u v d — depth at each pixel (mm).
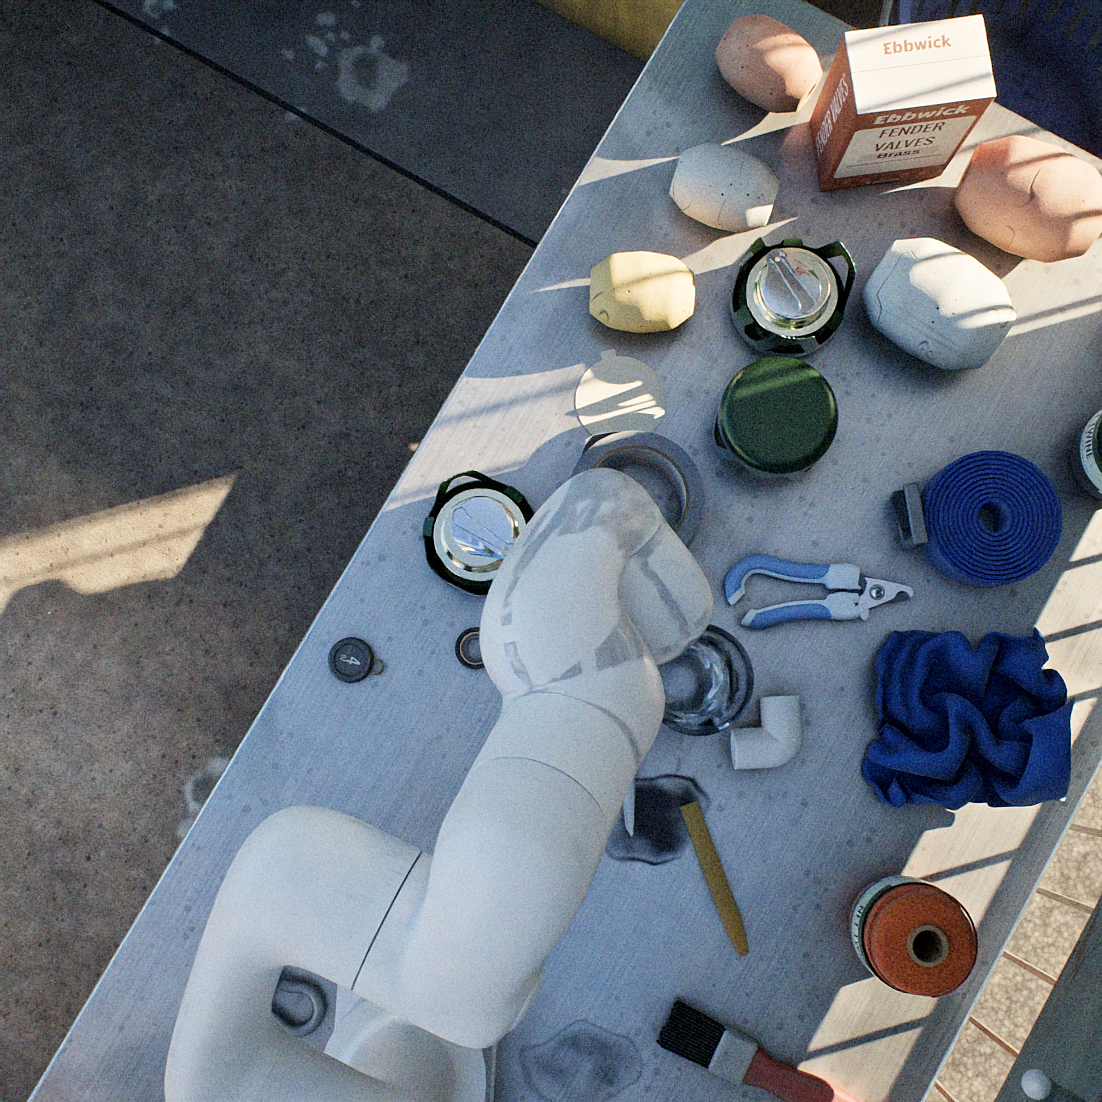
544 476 1105
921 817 1068
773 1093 1031
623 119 1141
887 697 1053
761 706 1060
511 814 620
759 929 1060
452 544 1043
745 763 1047
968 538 1059
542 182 2052
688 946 1059
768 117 1139
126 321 2034
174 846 1940
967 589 1089
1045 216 1045
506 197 2050
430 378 2018
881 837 1067
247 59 2082
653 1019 1053
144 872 1936
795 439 1038
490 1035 669
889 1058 1047
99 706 1966
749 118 1139
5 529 1999
